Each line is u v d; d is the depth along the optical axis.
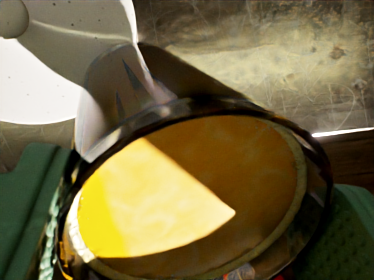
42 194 0.077
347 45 0.323
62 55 0.191
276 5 0.308
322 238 0.108
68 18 0.187
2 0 0.166
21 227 0.068
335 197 0.105
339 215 0.103
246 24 0.309
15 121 0.206
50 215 0.074
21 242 0.067
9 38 0.172
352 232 0.097
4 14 0.167
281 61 0.320
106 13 0.193
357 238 0.094
